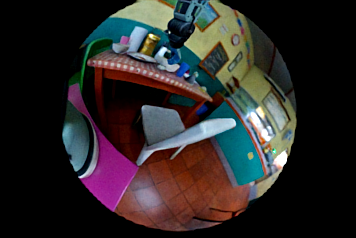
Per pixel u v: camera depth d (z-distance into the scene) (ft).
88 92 1.820
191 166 2.952
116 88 2.822
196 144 4.183
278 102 2.981
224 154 4.190
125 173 0.403
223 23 1.468
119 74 0.935
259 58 3.209
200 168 3.092
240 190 2.662
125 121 2.630
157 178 1.887
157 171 2.086
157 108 2.187
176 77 1.614
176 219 0.692
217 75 4.934
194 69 3.910
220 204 1.530
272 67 2.188
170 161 2.652
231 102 4.223
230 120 0.686
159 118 1.978
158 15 1.018
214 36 2.281
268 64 2.506
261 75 4.492
